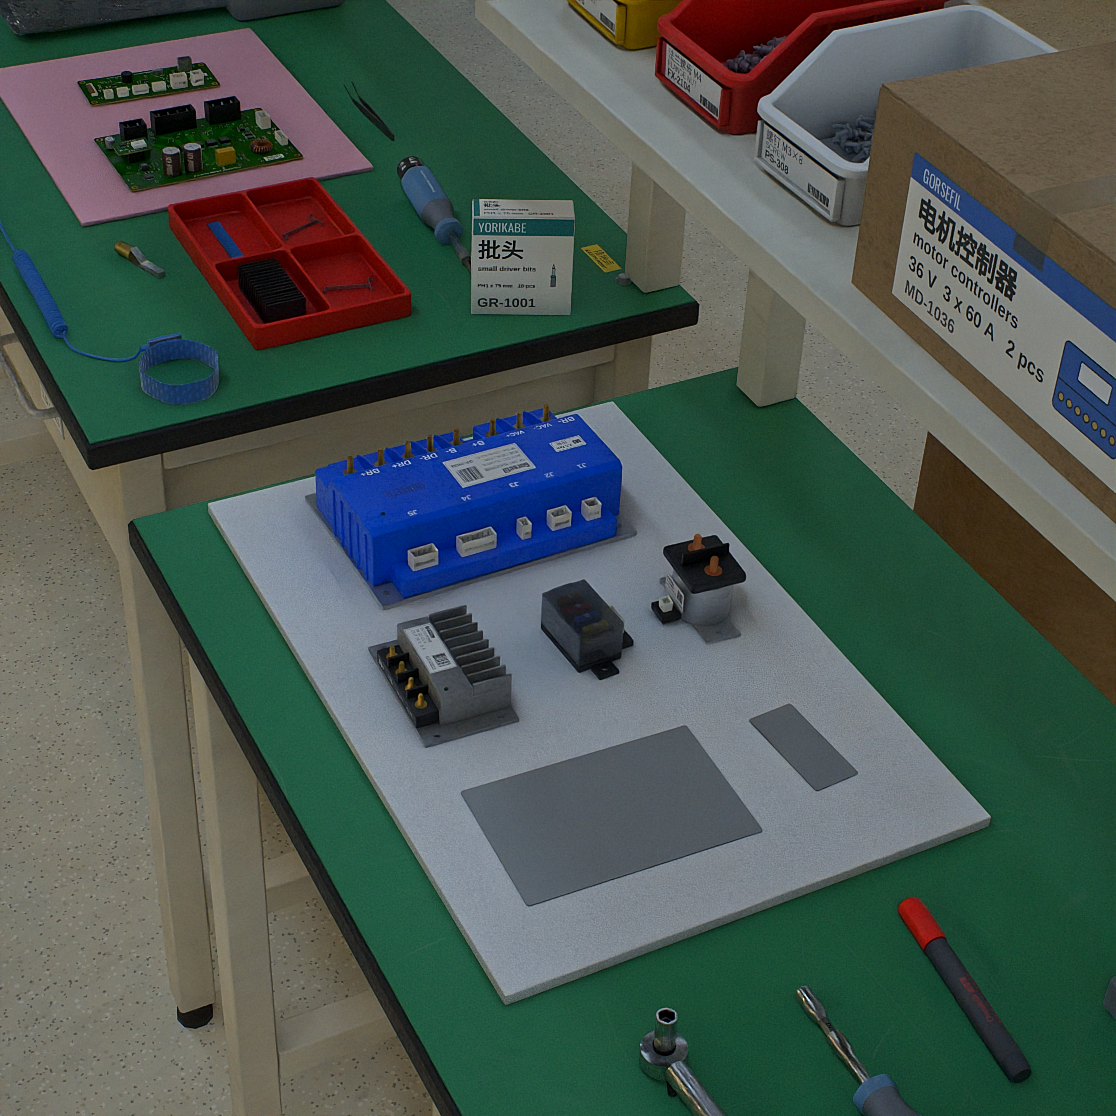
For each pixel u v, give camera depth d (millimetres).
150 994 2237
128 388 1737
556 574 1546
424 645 1430
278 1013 2224
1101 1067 1216
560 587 1534
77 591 2770
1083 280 947
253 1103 1985
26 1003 2220
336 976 2267
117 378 1748
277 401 1734
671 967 1263
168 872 2043
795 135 1185
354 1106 2132
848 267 1149
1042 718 1456
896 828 1351
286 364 1775
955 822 1357
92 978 2251
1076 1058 1220
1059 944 1290
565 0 1424
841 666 1476
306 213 1977
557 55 1353
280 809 1372
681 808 1356
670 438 1711
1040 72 1079
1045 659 1507
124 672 2646
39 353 1777
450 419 1924
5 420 3078
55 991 2235
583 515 1571
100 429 1688
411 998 1236
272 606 1503
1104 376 949
